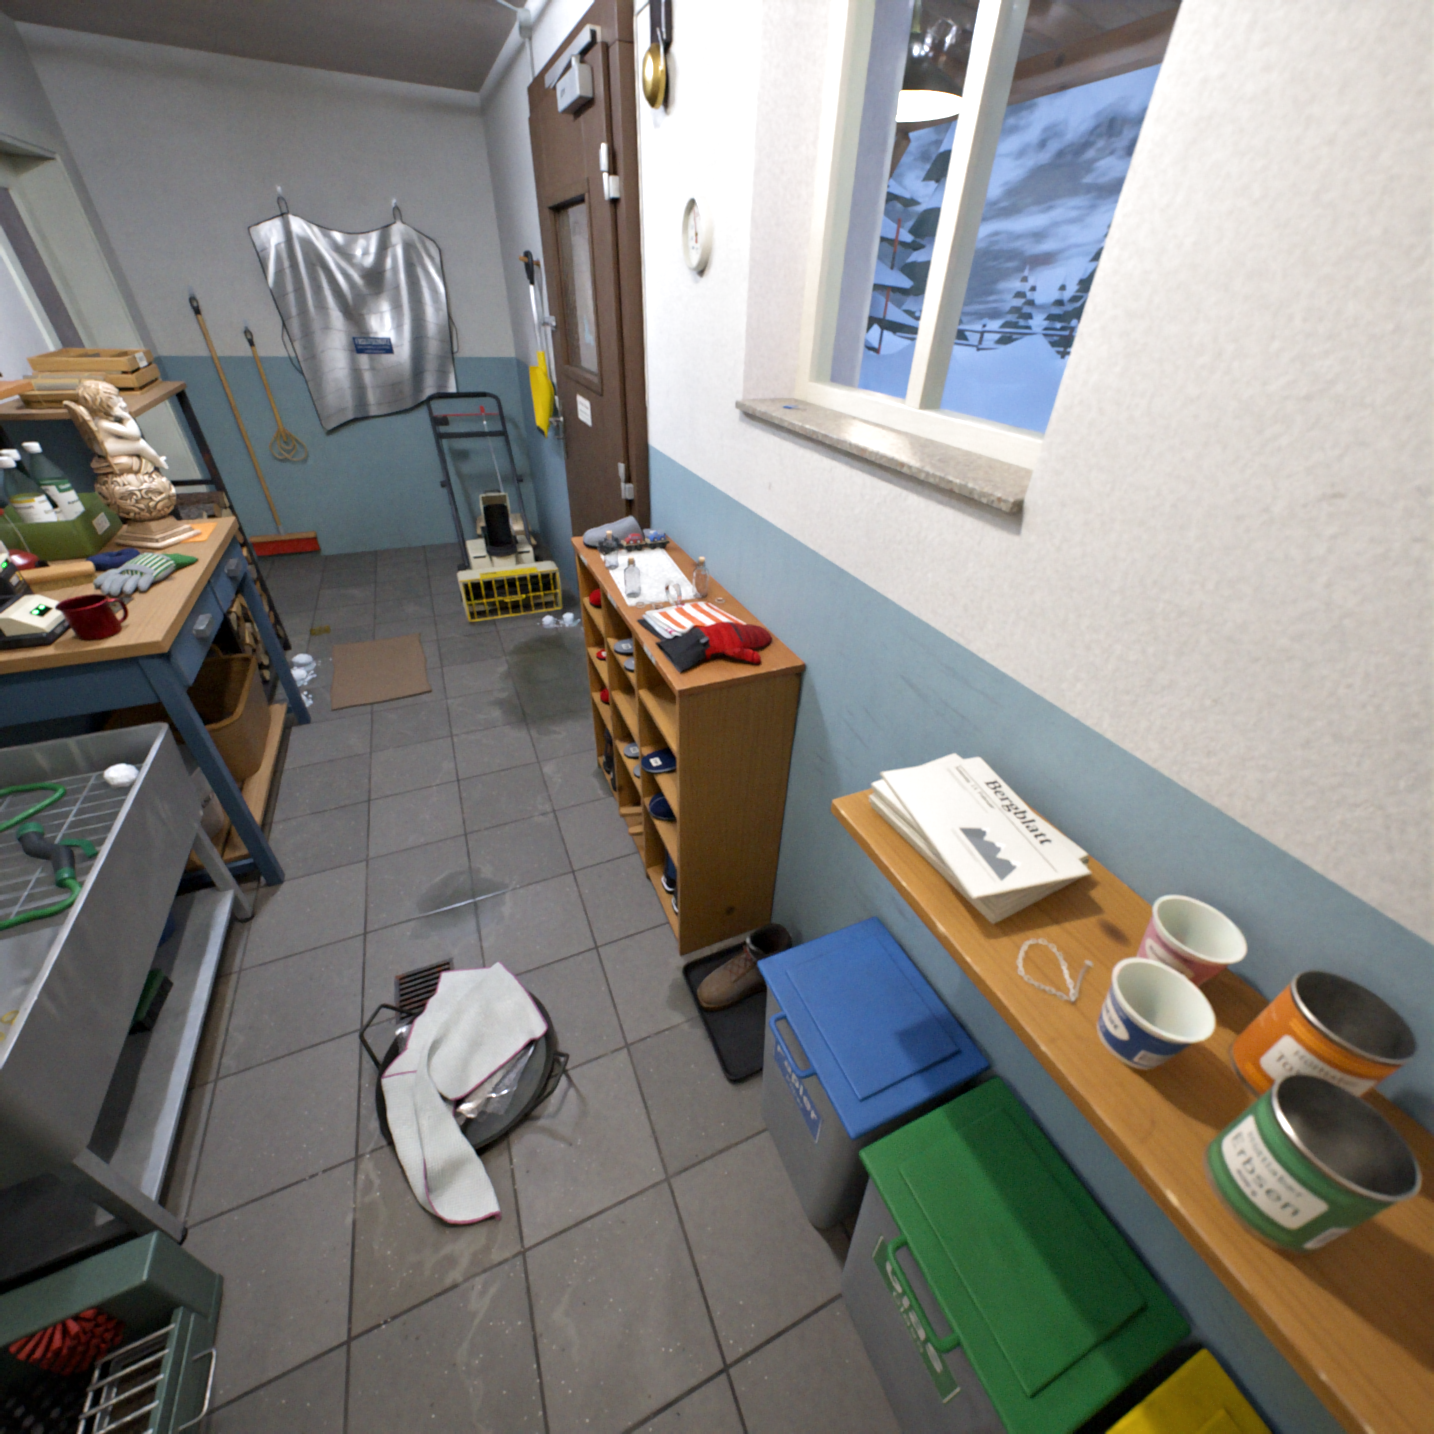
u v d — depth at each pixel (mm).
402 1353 1099
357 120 3178
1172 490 604
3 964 1238
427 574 3933
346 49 2752
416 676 2914
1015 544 781
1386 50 432
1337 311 477
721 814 1496
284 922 1806
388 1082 1385
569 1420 1042
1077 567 711
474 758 2444
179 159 3018
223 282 3289
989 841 716
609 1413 1049
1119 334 620
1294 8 468
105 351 2305
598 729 2327
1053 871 682
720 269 1325
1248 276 520
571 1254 1213
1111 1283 790
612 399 2014
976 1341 747
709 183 1294
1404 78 427
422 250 3497
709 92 1224
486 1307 1149
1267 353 519
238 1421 1034
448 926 1810
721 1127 1401
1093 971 638
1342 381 482
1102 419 652
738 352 1326
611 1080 1475
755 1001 1643
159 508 1864
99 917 1109
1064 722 769
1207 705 615
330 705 2712
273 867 1875
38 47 2712
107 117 2874
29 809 1331
